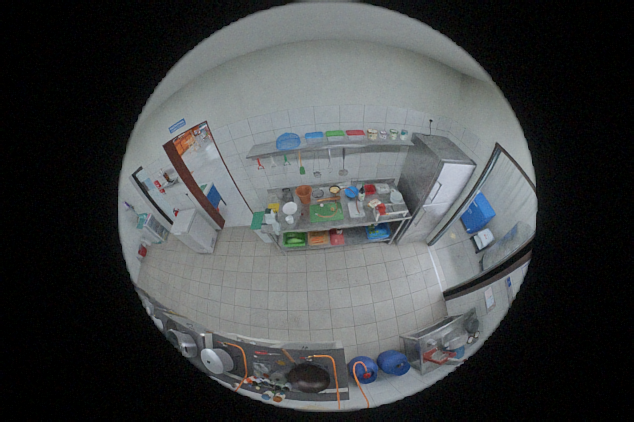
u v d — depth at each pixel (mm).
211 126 1222
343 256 2343
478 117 886
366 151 1737
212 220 2494
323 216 1779
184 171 1686
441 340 838
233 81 921
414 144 1511
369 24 356
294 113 1319
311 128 1469
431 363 673
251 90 1049
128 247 1473
